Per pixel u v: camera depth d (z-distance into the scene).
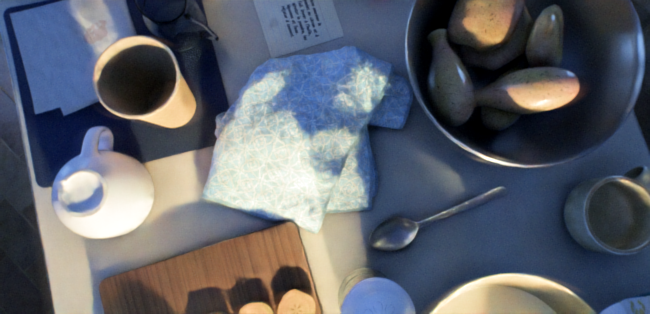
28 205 1.288
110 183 0.463
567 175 0.543
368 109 0.511
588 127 0.481
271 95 0.493
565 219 0.512
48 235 0.518
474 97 0.476
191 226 0.524
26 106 0.536
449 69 0.477
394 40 0.562
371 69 0.513
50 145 0.530
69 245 0.517
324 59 0.515
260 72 0.498
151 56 0.474
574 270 0.527
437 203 0.534
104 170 0.466
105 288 0.494
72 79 0.537
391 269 0.522
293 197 0.509
